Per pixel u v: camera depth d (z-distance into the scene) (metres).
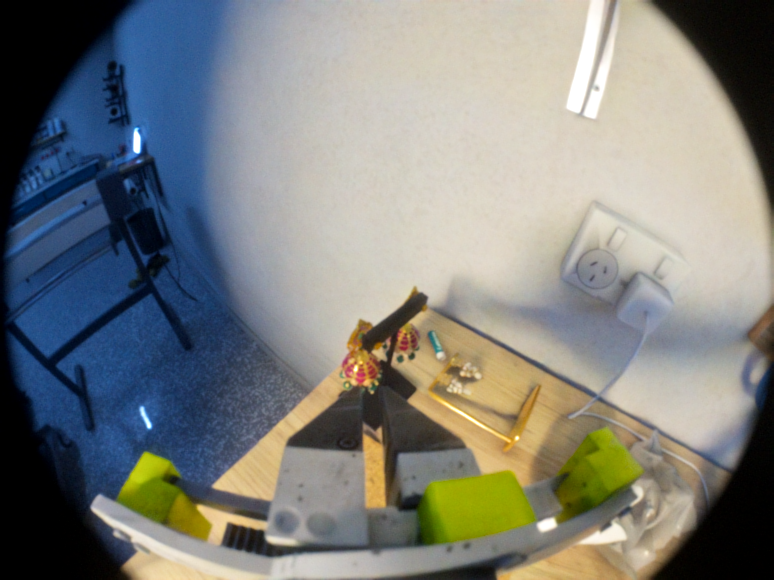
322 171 0.393
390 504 0.072
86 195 0.528
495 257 0.304
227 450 0.861
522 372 0.312
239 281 0.959
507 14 0.144
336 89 0.294
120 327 1.163
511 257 0.291
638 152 0.150
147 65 0.635
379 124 0.294
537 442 0.239
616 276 0.193
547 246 0.257
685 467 0.174
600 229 0.185
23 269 0.346
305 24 0.248
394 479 0.068
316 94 0.315
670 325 0.193
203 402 0.994
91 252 0.607
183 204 1.031
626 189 0.175
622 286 0.192
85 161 1.414
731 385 0.142
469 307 0.368
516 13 0.139
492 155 0.242
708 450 0.179
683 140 0.113
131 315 1.254
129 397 0.878
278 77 0.330
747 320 0.115
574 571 0.120
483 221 0.290
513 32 0.154
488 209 0.278
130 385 0.926
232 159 0.539
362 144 0.325
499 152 0.236
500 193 0.260
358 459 0.061
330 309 0.607
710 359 0.162
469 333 0.356
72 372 0.815
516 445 0.237
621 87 0.128
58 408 0.623
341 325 0.616
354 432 0.084
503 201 0.263
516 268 0.294
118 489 0.535
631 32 0.090
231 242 0.804
